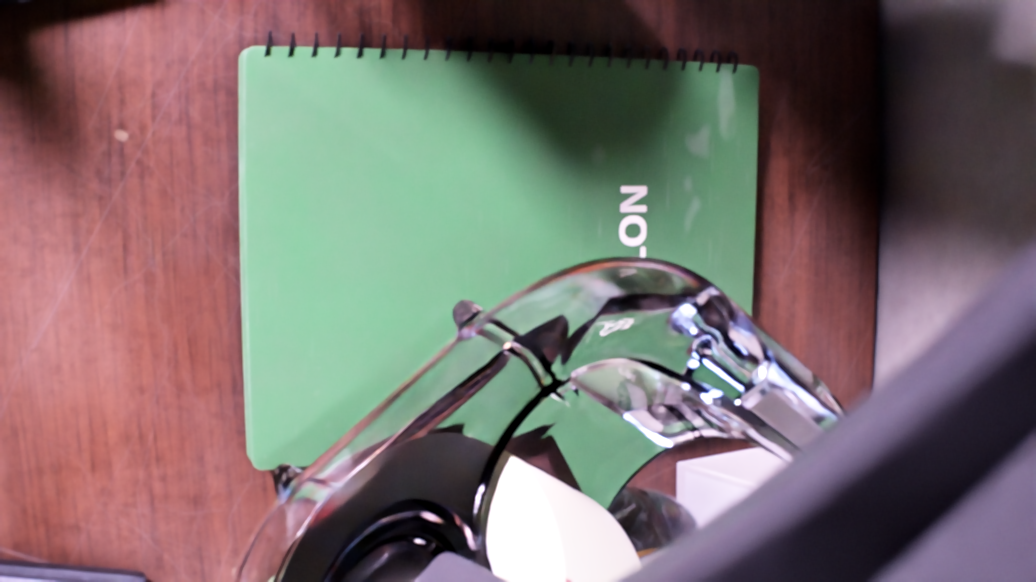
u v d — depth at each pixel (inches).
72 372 14.57
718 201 17.79
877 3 19.15
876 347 20.49
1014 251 17.12
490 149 16.09
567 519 5.41
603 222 17.00
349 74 15.09
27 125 13.87
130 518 15.16
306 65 14.83
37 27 13.73
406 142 15.57
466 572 4.52
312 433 15.61
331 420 15.70
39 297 14.25
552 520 5.30
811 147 18.97
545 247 16.67
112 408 14.86
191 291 15.09
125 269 14.68
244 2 14.81
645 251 17.37
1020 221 16.94
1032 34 16.28
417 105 15.55
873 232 19.81
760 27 18.21
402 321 15.92
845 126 19.21
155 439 15.16
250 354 15.09
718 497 18.06
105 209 14.46
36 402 14.41
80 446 14.74
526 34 16.55
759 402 4.79
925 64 18.59
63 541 14.80
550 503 5.39
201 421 15.40
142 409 15.03
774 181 18.75
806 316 19.44
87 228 14.39
